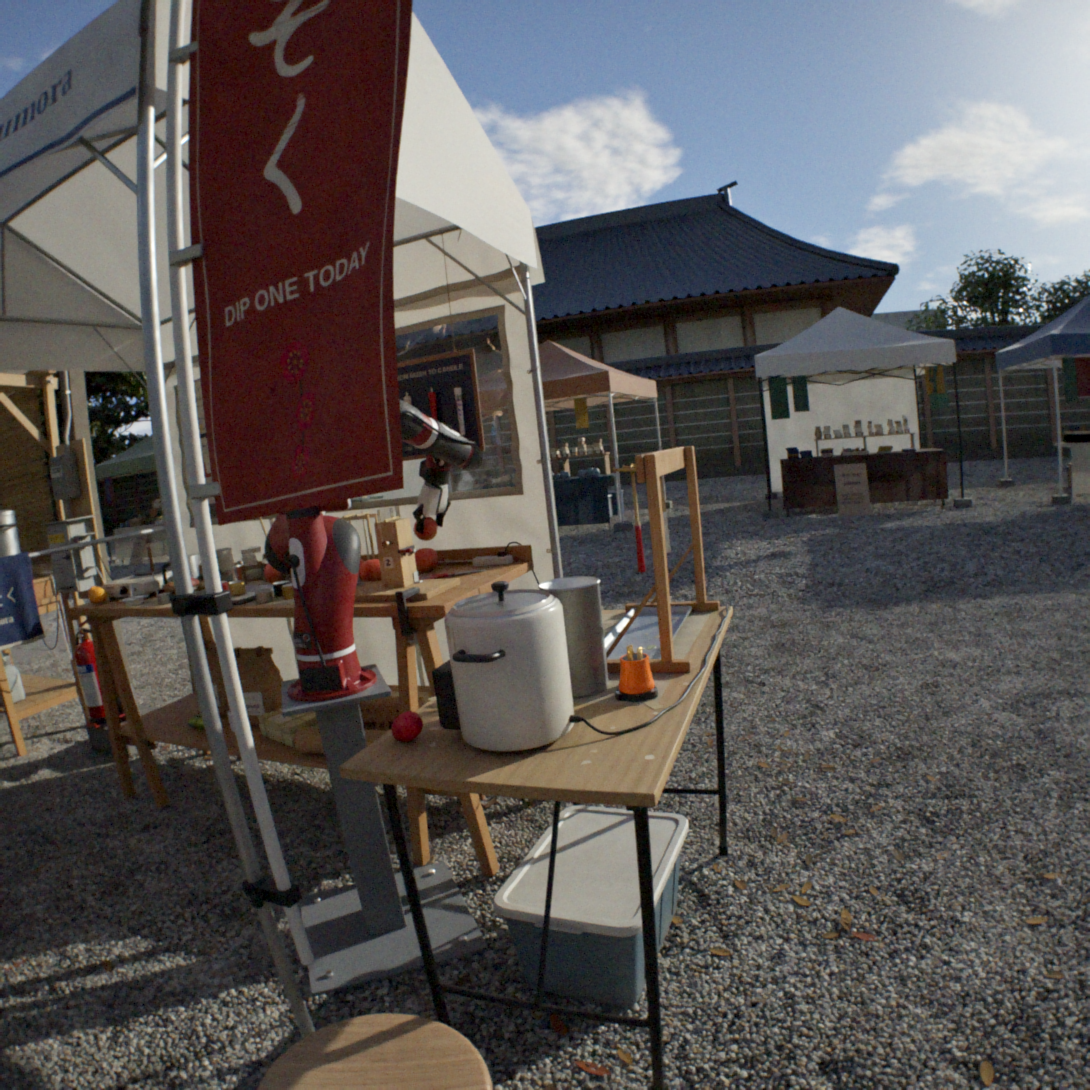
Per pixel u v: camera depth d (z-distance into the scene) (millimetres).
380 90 674
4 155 834
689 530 8254
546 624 1017
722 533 7711
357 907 1703
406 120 1396
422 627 1745
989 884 1438
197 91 748
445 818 2206
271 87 725
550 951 1310
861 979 1245
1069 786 1752
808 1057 1082
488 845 1836
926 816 1809
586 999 1314
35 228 2065
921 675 2872
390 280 633
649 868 953
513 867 1887
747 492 12189
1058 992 1037
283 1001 1364
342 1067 701
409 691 1808
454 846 2010
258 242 749
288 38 705
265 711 2335
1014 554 4850
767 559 5922
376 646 2639
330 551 1491
